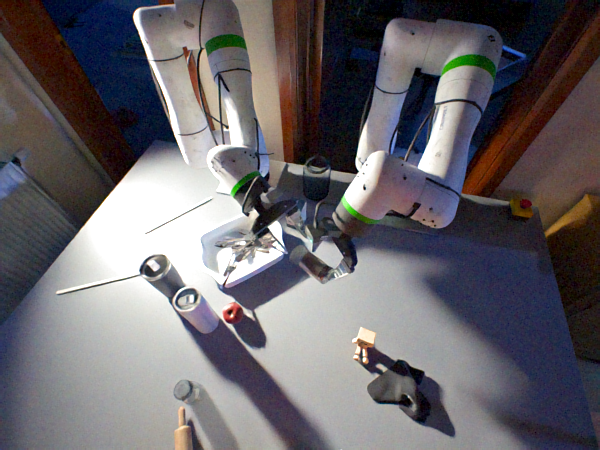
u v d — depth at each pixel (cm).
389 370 88.9
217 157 80.0
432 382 87.5
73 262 110.5
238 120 90.3
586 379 154.6
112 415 82.9
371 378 88.1
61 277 107.1
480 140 263.6
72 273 108.0
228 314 93.5
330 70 155.8
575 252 122.6
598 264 110.4
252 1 98.8
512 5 392.7
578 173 118.3
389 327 96.7
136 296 102.9
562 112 101.9
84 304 101.3
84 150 192.1
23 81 154.7
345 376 88.5
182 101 98.0
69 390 86.5
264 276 107.2
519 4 423.9
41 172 172.8
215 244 113.8
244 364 90.4
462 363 90.5
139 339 94.7
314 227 68.8
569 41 88.4
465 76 68.6
